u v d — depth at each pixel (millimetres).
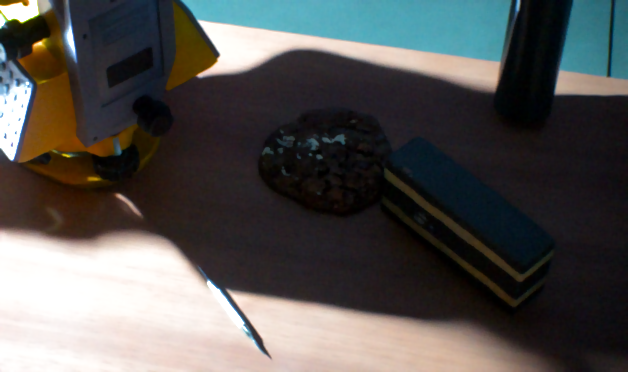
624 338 851
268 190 931
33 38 812
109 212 920
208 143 959
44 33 815
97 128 855
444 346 849
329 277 884
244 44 1023
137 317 865
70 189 933
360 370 838
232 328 859
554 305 868
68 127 862
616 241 900
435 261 891
